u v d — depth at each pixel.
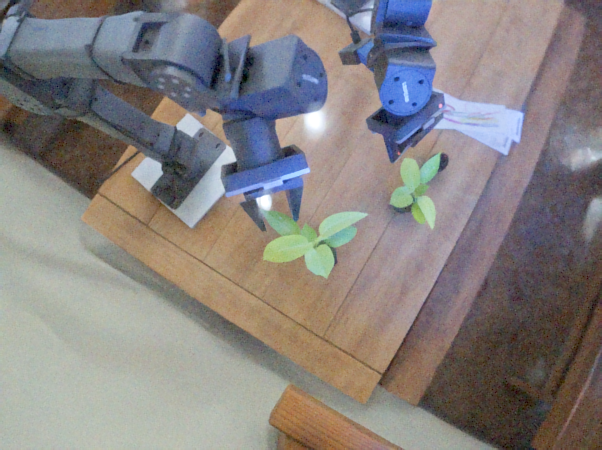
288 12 0.810
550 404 1.101
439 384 1.378
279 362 0.810
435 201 0.737
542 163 1.535
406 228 0.727
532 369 1.386
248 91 0.302
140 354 0.446
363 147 0.755
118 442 0.267
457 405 1.363
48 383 0.278
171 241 0.719
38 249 0.552
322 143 0.756
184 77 0.276
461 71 0.788
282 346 0.687
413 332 0.977
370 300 0.703
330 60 0.789
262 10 0.811
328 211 0.732
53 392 0.272
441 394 1.371
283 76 0.281
